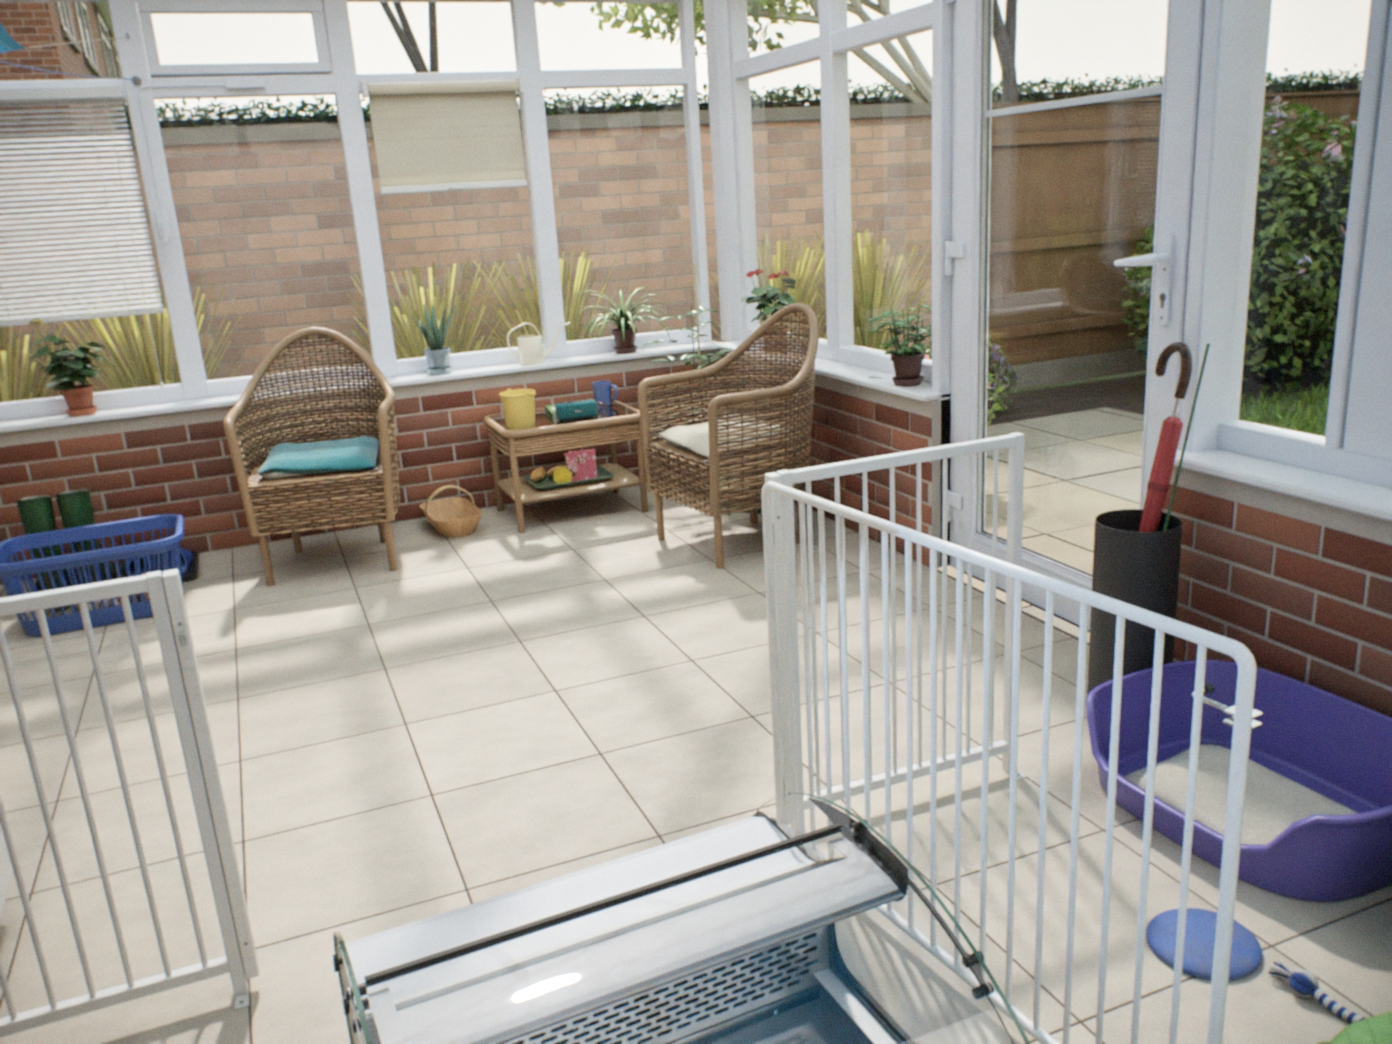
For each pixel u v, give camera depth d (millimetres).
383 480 3997
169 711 3042
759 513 4550
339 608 3754
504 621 3546
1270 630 2508
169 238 4265
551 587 3830
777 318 4195
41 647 3569
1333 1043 1458
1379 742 2231
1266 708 2456
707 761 2598
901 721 2731
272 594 3935
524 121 4672
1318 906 1967
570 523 4572
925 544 1662
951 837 2240
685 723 2790
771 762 2575
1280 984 1788
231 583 4082
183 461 4375
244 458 4062
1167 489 2604
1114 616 2588
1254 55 2467
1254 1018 1720
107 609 3709
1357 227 2278
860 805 2375
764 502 2045
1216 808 2218
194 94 4184
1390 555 2208
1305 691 2373
